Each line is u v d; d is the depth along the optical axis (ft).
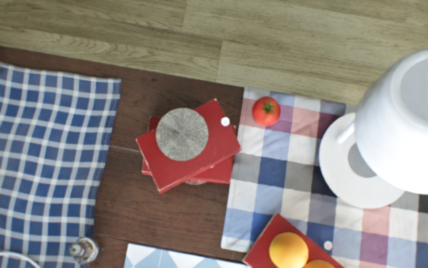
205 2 6.011
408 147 1.898
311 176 2.958
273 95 3.082
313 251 2.754
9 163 2.966
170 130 2.833
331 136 2.969
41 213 2.890
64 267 2.811
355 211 2.908
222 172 2.859
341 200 2.921
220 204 2.916
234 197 2.921
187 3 6.005
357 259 2.833
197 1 6.013
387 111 1.910
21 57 3.152
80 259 2.686
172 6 5.993
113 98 3.078
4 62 3.142
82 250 2.528
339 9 6.001
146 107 3.071
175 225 2.881
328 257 2.748
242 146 3.003
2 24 5.911
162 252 2.834
